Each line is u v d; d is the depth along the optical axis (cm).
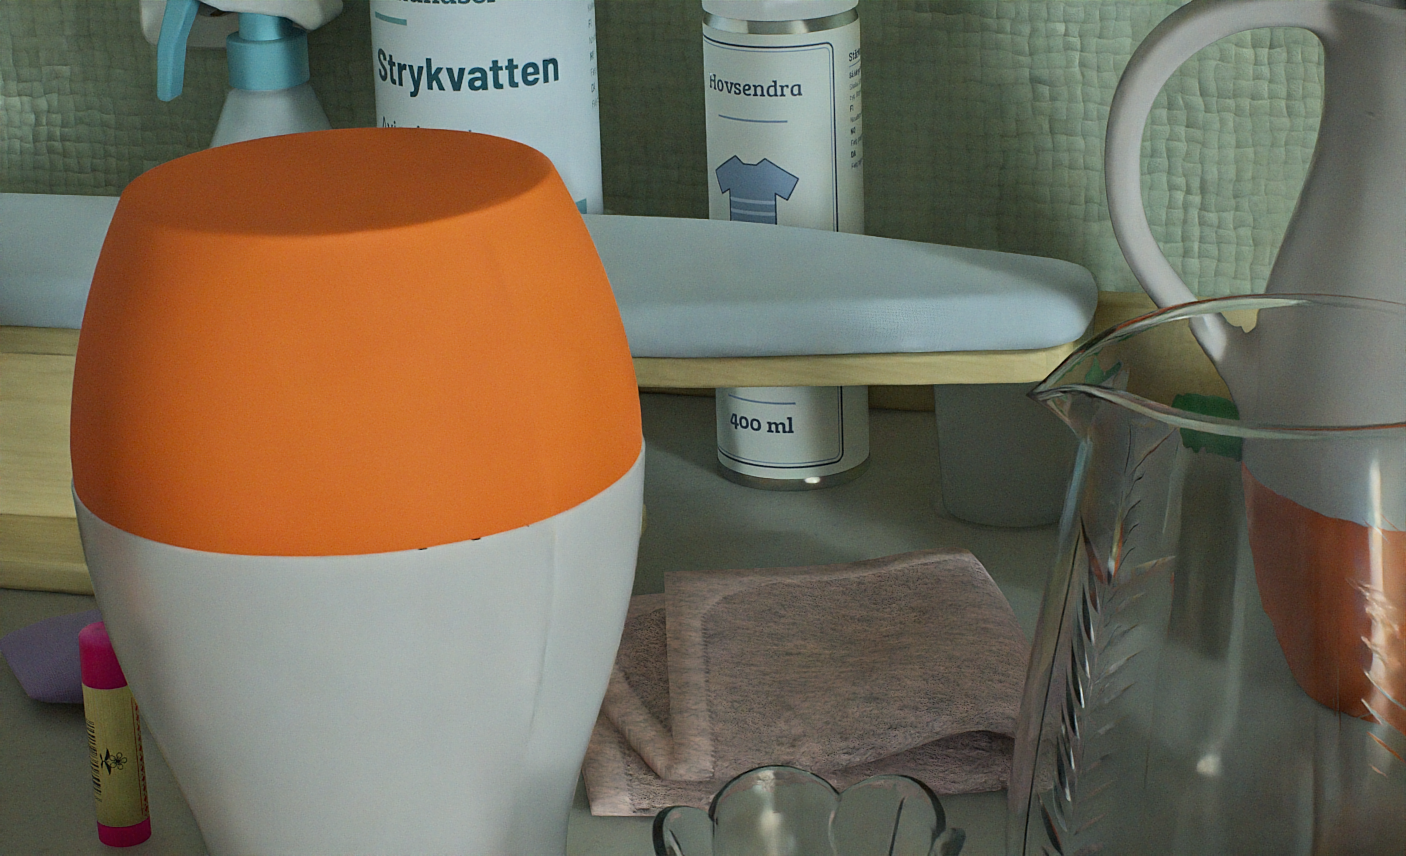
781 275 116.9
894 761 106.9
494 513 84.8
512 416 84.8
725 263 118.5
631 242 121.3
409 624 84.9
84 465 87.4
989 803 105.7
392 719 86.0
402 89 128.7
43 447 127.4
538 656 87.1
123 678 103.2
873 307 114.2
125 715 103.5
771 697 108.5
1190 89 134.2
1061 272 116.1
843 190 129.0
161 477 84.8
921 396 139.5
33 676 113.8
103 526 86.9
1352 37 104.9
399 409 83.5
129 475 85.5
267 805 88.2
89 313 87.7
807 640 113.0
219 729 87.2
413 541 84.2
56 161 150.2
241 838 89.7
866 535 127.2
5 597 124.4
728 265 118.2
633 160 142.1
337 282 83.4
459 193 86.6
